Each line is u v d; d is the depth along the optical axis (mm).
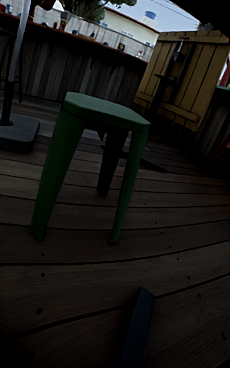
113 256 534
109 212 744
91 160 1155
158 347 339
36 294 355
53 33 1866
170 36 1239
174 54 1134
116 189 937
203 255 637
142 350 302
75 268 451
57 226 577
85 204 742
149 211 837
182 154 2061
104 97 2667
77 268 453
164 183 1182
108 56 2417
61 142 430
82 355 297
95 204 764
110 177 800
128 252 567
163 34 1327
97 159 1198
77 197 767
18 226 511
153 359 323
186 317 406
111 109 496
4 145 890
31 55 2106
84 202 752
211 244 721
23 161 868
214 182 1515
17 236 476
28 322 311
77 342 308
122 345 300
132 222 727
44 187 463
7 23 1851
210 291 492
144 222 749
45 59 2192
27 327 306
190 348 356
